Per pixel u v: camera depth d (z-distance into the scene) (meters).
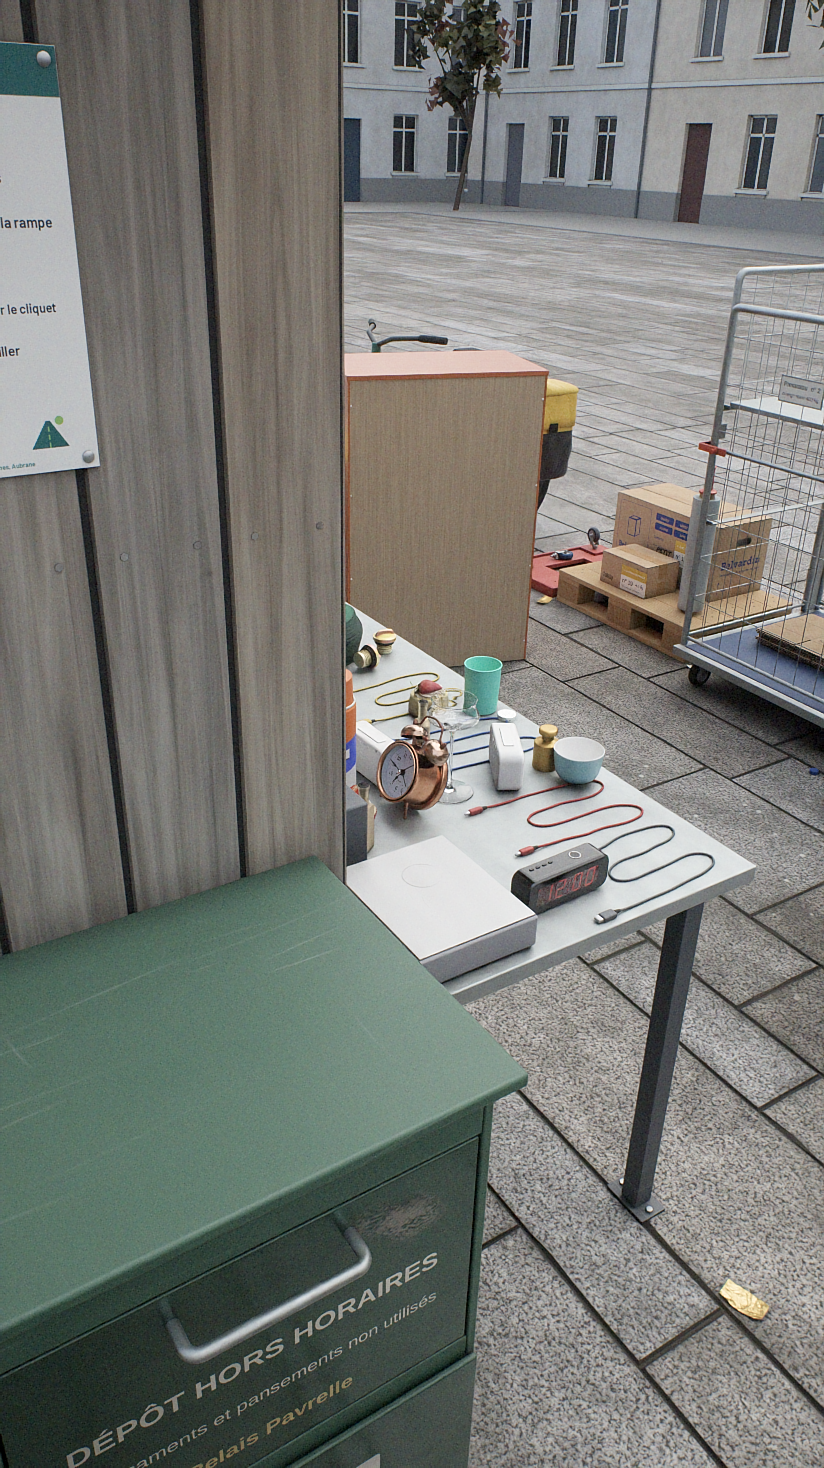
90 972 1.047
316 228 0.939
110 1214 0.812
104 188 0.838
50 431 0.886
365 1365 1.051
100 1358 0.842
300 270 0.947
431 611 4.152
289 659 1.105
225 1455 0.986
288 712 1.131
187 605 1.019
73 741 1.013
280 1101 0.912
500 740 1.945
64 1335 0.810
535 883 1.597
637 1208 2.103
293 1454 1.047
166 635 1.020
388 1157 0.936
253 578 1.045
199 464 0.969
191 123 0.852
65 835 1.048
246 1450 1.001
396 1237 0.992
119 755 1.046
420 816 1.862
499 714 2.185
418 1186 0.978
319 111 0.901
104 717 1.024
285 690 1.117
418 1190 0.980
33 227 0.819
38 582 0.934
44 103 0.790
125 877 1.112
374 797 1.913
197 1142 0.872
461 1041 0.979
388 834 1.811
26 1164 0.849
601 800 1.924
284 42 0.865
